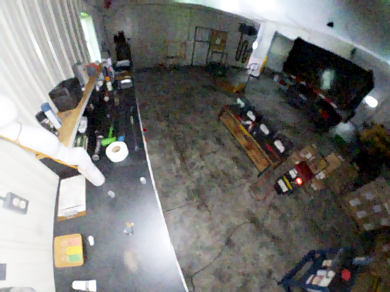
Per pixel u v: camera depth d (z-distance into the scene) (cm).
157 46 450.9
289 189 162.3
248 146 227.5
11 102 18.5
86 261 48.8
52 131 60.0
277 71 612.1
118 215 67.2
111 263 50.9
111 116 121.5
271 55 587.9
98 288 41.7
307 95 333.4
